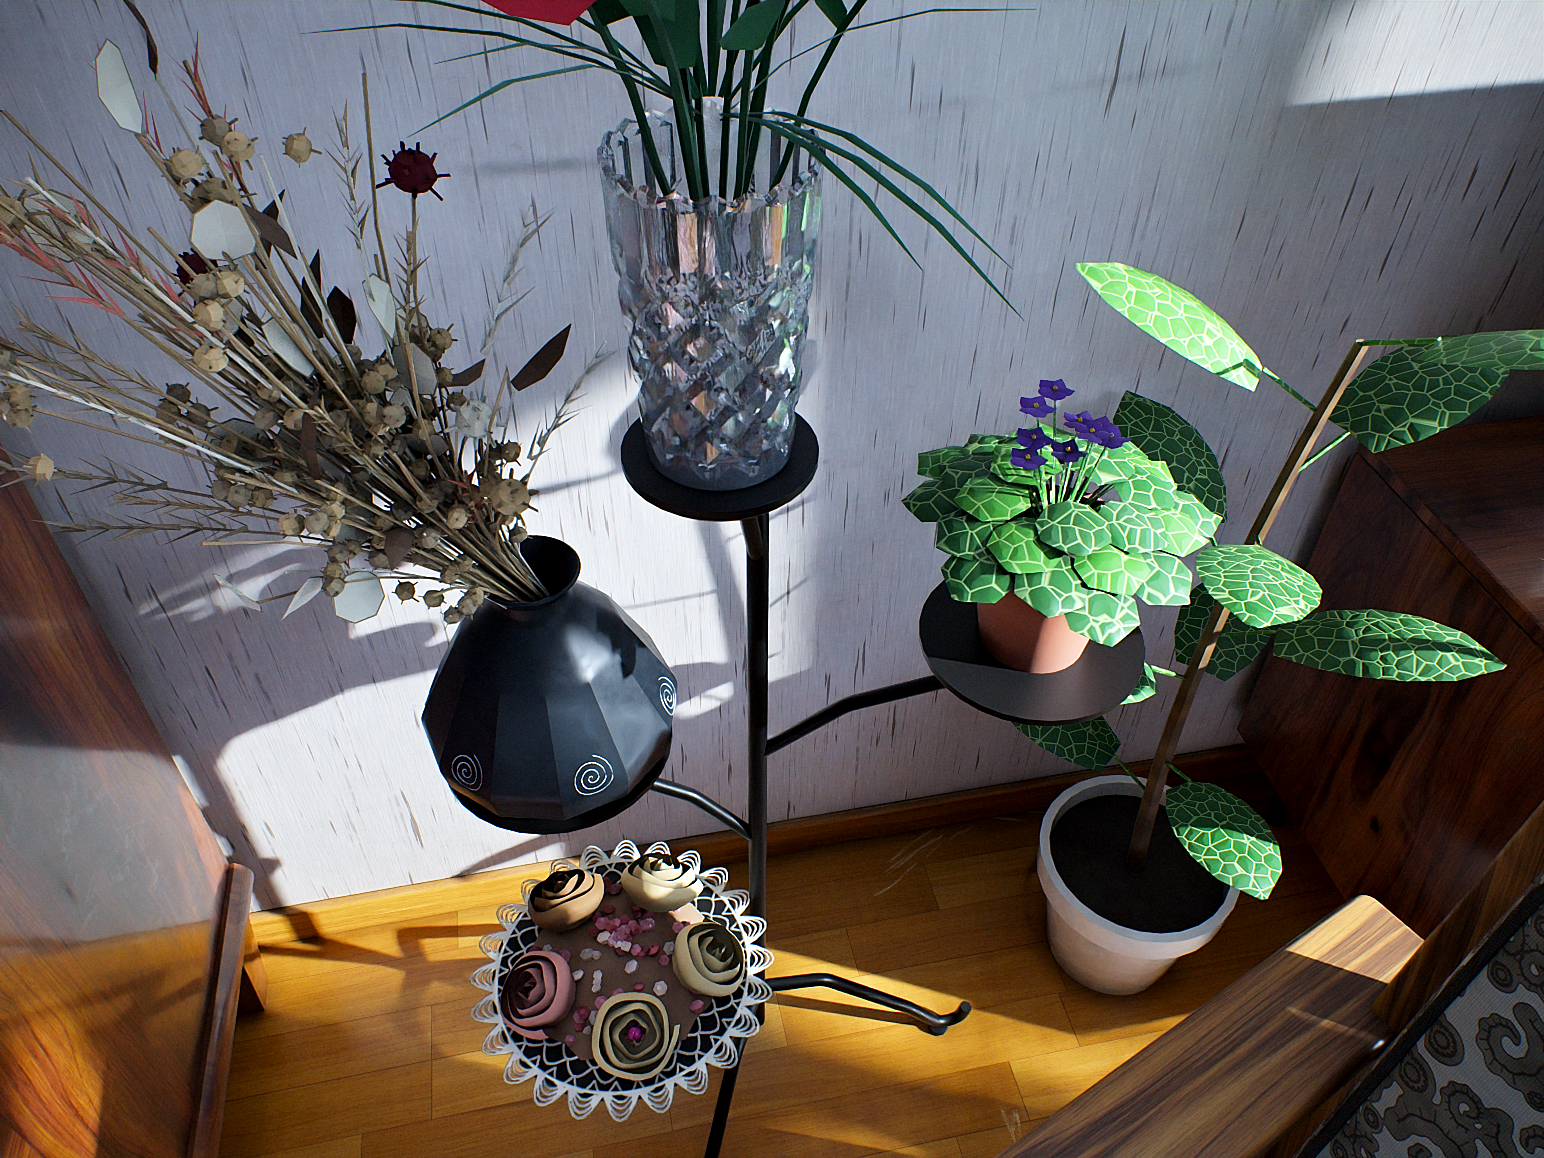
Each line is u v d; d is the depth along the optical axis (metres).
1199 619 1.232
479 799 0.866
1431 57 0.982
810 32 0.864
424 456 0.714
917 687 0.902
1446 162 1.054
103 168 0.830
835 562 1.231
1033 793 1.571
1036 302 1.063
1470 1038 0.641
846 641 1.317
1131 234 1.036
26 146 0.812
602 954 1.041
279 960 1.438
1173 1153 0.710
